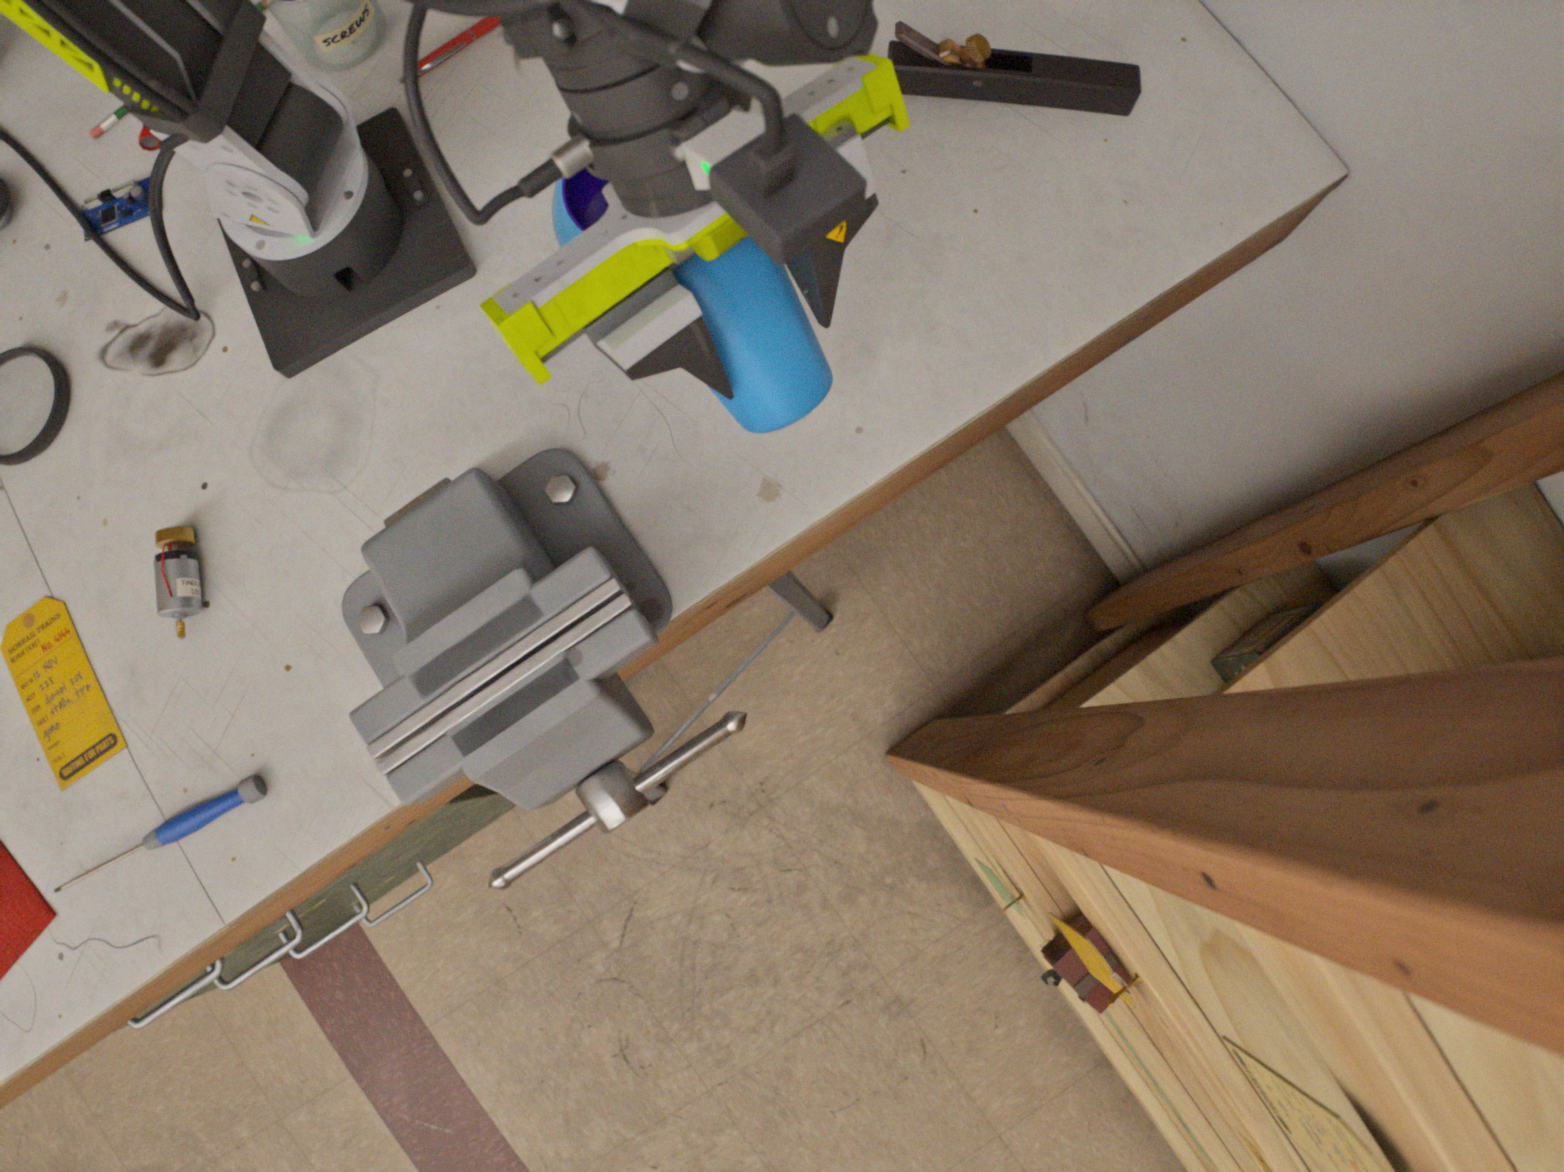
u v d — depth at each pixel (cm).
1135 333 70.4
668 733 148.7
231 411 61.1
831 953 144.6
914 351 61.5
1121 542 143.0
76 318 62.1
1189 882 33.6
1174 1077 92.7
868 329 61.7
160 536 57.4
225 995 143.2
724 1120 141.3
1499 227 55.0
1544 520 64.3
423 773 45.8
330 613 59.4
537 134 63.5
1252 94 64.1
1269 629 92.2
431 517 52.9
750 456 60.6
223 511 60.2
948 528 152.6
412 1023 143.0
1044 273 62.2
